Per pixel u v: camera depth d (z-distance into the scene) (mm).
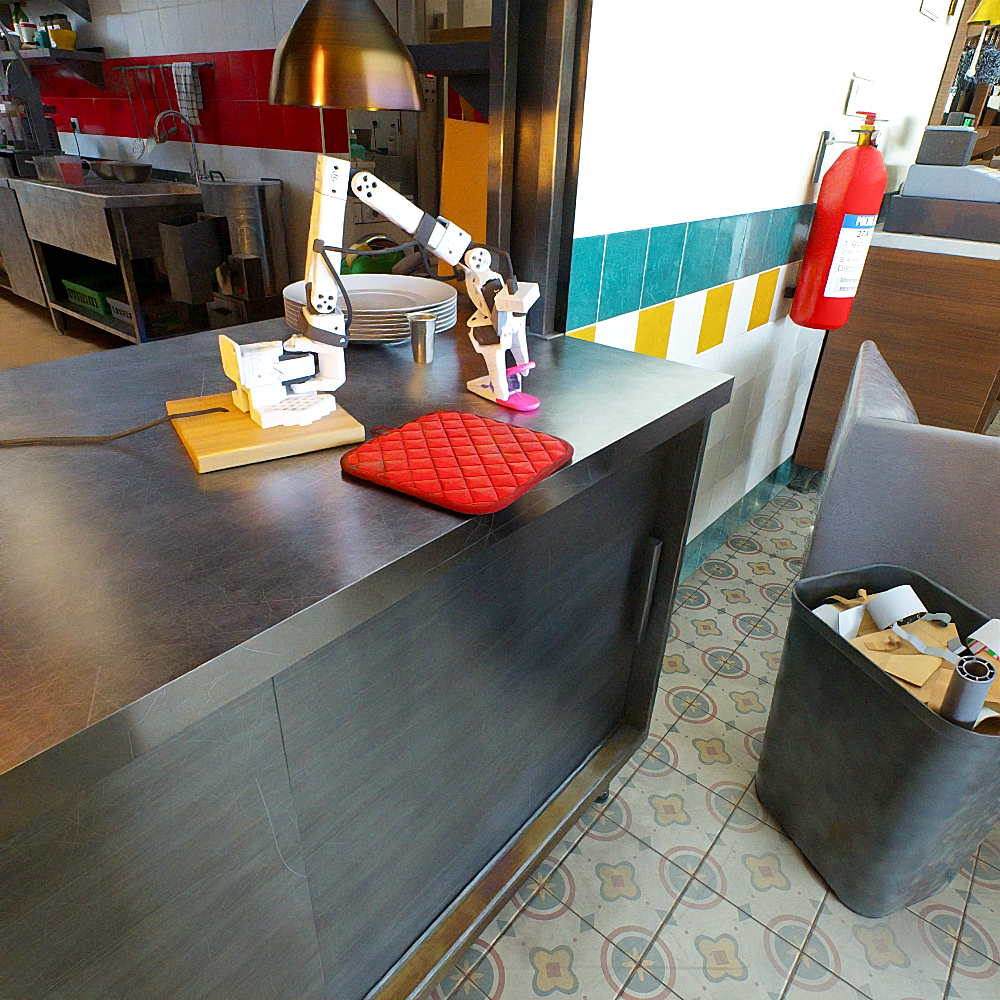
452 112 4745
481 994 1075
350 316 709
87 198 3207
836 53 1622
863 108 1829
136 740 401
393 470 639
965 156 2010
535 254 1062
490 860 1061
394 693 709
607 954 1134
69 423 738
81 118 4411
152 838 472
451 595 729
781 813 1330
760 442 2218
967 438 1269
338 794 694
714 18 1166
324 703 629
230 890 553
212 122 3526
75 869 432
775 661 1785
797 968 1125
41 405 780
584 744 1214
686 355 1541
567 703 1086
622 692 1278
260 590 488
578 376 941
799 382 2332
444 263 1353
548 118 967
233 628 451
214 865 529
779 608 1988
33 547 526
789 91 1493
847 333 2315
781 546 2292
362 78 699
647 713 1284
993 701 1012
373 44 701
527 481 632
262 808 549
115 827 445
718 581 2098
